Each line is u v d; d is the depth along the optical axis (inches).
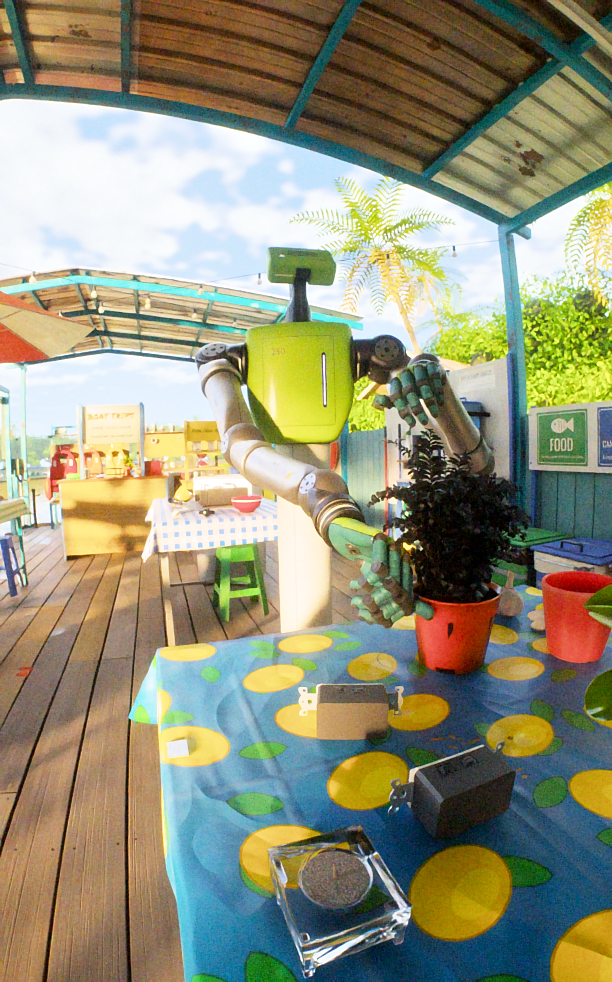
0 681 69.39
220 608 106.09
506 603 24.92
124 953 24.89
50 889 30.01
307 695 16.13
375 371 42.06
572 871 7.78
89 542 171.45
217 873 8.98
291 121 74.94
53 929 25.83
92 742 55.10
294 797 11.92
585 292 580.13
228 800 11.77
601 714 9.04
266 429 42.34
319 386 41.34
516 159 77.71
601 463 76.11
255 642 24.08
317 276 40.85
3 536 124.58
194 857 9.46
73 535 169.09
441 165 83.03
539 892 7.45
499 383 103.04
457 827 9.71
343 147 81.03
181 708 17.11
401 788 10.65
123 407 173.83
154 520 74.61
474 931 6.82
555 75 52.53
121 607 114.69
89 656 83.50
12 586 119.99
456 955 6.31
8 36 48.90
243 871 9.08
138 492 176.81
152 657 84.62
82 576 146.42
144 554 69.61
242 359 42.53
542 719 14.64
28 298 169.05
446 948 6.53
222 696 18.18
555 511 91.62
